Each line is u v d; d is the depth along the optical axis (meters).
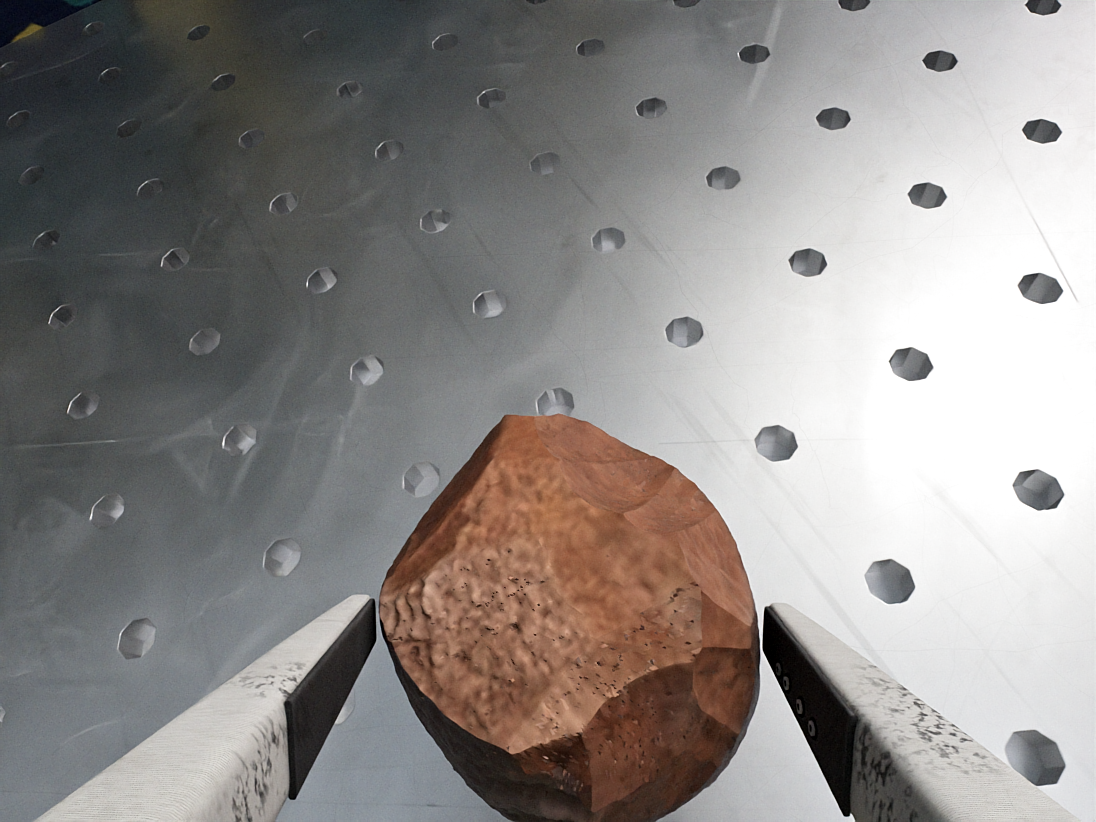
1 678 0.232
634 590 0.130
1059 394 0.218
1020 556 0.199
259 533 0.241
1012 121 0.269
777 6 0.320
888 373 0.230
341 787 0.200
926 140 0.271
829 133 0.280
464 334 0.265
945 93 0.280
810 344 0.239
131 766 0.089
